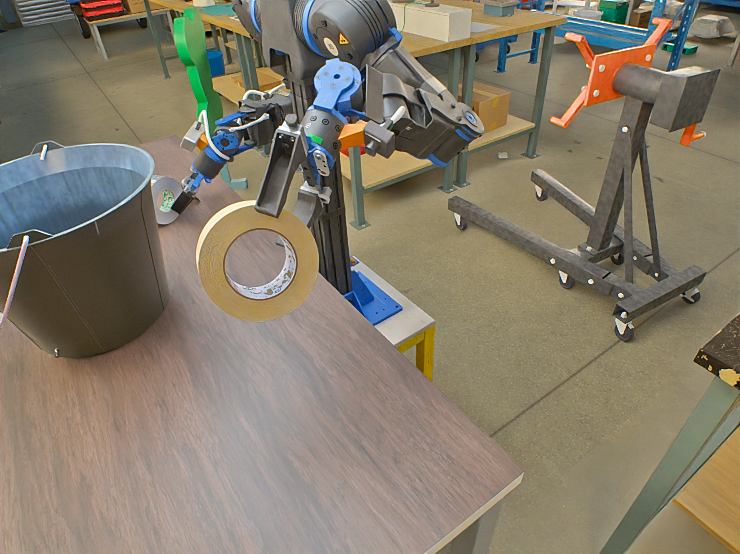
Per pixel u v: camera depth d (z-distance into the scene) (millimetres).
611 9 5037
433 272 2112
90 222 583
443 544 509
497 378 1637
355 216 2414
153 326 776
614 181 1742
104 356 728
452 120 658
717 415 712
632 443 1413
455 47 2150
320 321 765
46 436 618
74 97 4562
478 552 668
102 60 5733
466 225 2327
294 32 753
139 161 759
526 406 1541
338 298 807
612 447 1408
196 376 688
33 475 573
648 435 1430
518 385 1608
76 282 627
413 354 1743
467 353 1733
